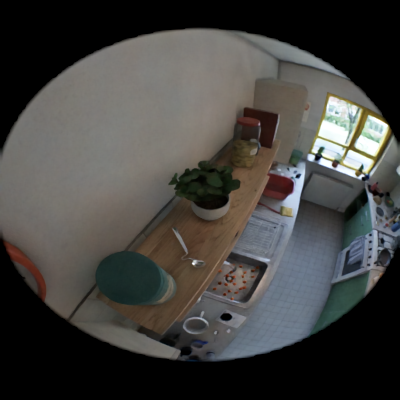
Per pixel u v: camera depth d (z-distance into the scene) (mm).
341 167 2000
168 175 510
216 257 466
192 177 471
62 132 185
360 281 1062
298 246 2196
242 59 545
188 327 755
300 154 2033
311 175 2333
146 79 260
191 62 326
